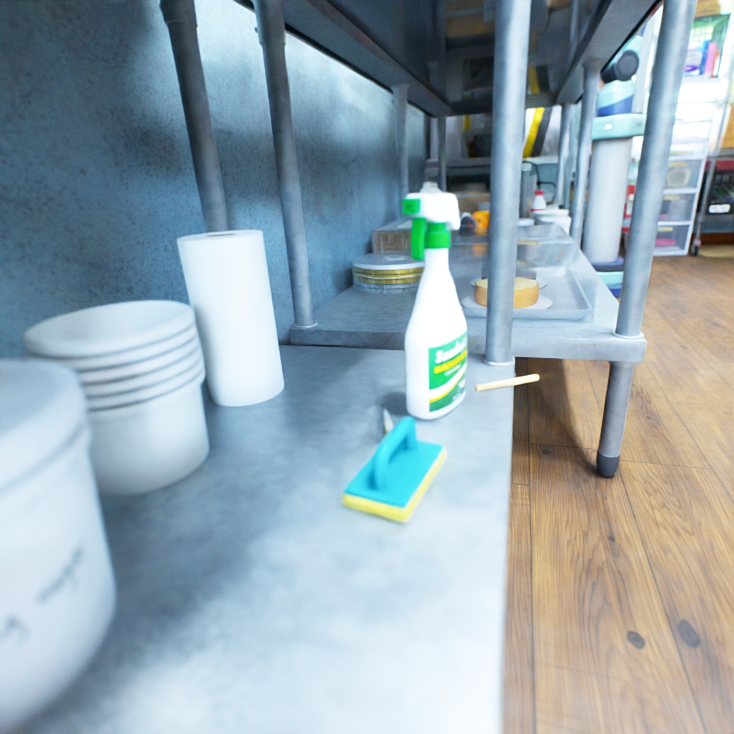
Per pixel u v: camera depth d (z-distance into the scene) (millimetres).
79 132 645
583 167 1601
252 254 611
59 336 497
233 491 480
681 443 1049
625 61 2012
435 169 2768
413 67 1547
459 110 2590
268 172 1133
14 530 243
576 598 687
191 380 489
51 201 612
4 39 549
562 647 618
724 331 1712
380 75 1497
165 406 469
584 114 1546
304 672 297
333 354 842
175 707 282
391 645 311
